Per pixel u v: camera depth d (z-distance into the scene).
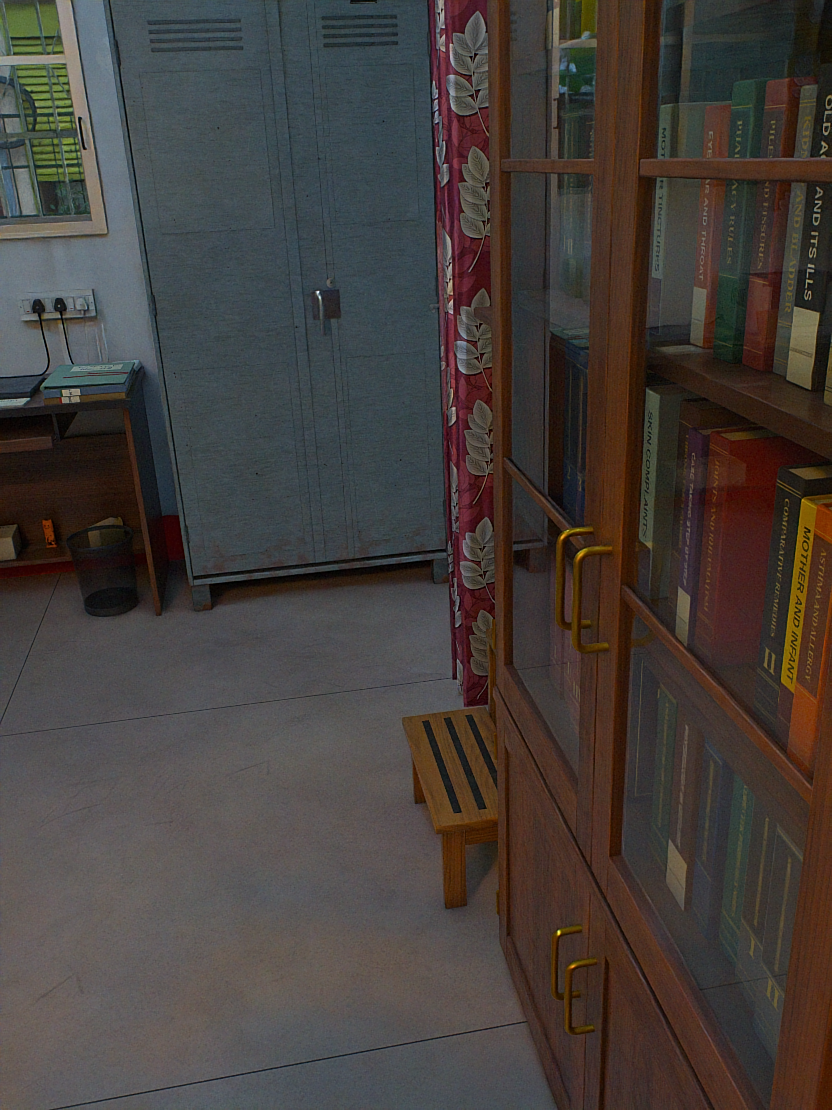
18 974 1.845
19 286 3.276
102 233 3.248
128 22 2.620
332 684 2.802
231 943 1.893
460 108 1.968
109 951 1.889
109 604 3.372
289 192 2.844
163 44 2.653
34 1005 1.775
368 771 2.400
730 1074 0.826
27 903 2.022
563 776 1.230
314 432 3.124
